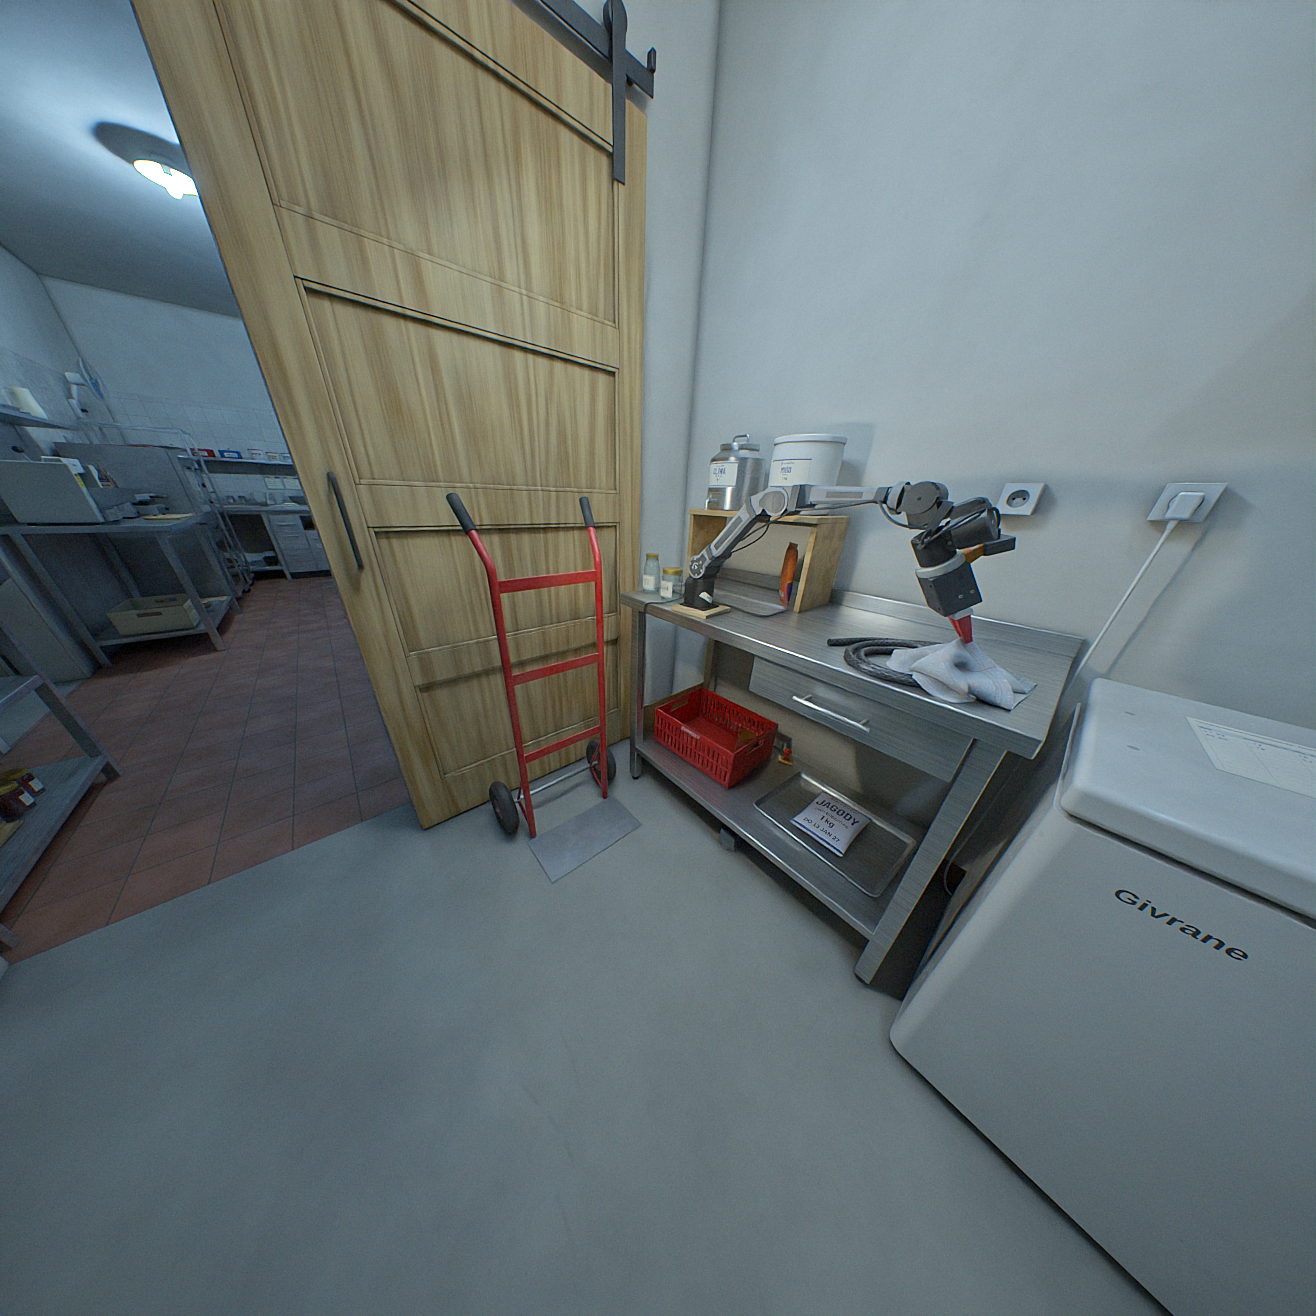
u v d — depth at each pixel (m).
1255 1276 0.487
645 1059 0.837
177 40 0.586
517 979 0.966
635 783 1.637
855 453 1.108
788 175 1.051
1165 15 0.608
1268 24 0.554
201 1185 0.669
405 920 1.089
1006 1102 0.676
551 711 1.563
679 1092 0.793
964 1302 0.594
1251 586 0.684
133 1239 0.619
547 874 1.230
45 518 2.132
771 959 1.028
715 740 1.597
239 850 1.277
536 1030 0.876
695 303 1.349
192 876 1.188
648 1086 0.799
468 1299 0.583
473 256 0.904
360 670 2.548
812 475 1.019
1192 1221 0.521
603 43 0.914
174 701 2.117
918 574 0.679
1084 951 0.533
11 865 1.080
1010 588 0.930
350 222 0.767
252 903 1.118
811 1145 0.733
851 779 1.402
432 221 0.840
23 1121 0.728
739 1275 0.608
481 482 1.090
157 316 3.919
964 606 0.662
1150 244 0.670
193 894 1.137
